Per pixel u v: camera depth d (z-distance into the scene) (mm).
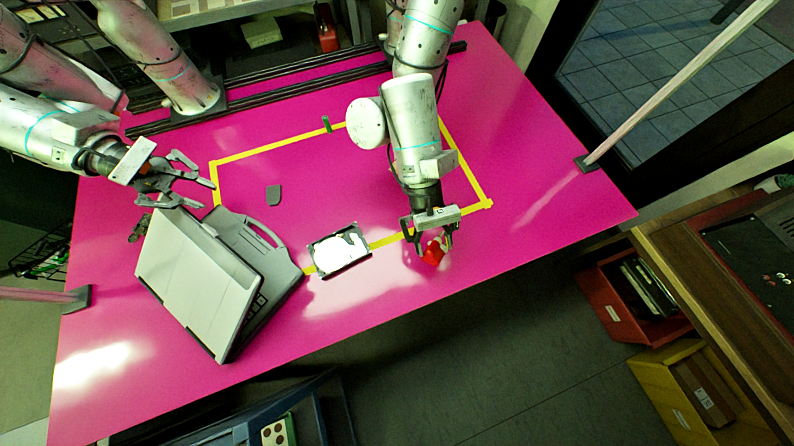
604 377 1231
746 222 638
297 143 854
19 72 428
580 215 750
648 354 1214
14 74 426
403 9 832
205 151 842
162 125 848
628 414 1173
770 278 633
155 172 515
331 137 864
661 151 1145
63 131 420
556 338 1299
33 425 866
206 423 912
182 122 850
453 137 864
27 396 1198
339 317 640
